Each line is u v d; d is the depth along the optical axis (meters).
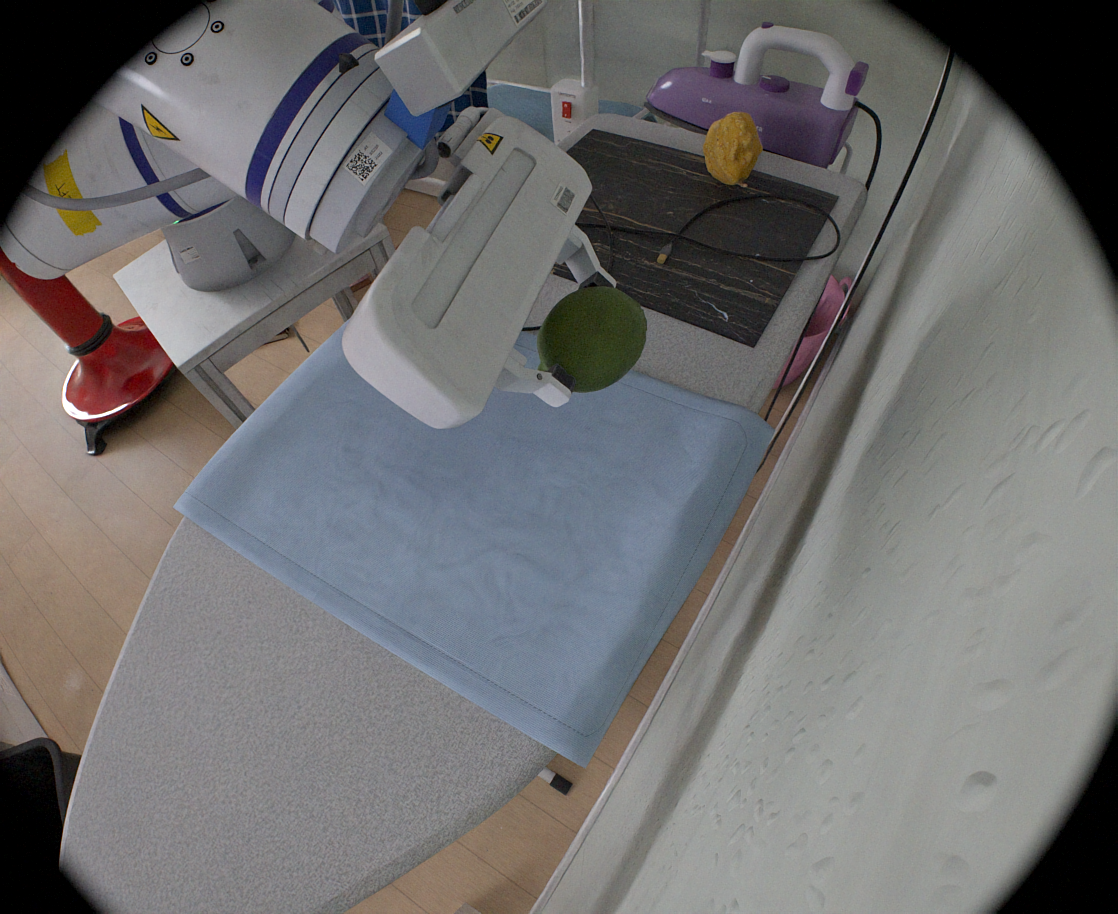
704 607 1.161
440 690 0.347
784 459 1.316
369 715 0.342
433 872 1.022
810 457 0.687
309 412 0.463
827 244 0.520
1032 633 0.080
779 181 0.571
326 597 0.382
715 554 1.293
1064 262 0.125
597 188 0.585
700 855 0.203
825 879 0.102
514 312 0.276
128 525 1.478
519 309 0.278
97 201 0.258
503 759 0.324
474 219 0.274
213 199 0.330
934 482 0.169
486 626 0.363
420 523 0.404
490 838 1.046
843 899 0.091
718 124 0.527
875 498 0.240
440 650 0.357
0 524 1.530
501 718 0.333
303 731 0.340
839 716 0.148
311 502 0.421
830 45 0.514
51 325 1.410
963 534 0.127
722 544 1.304
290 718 0.345
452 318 0.255
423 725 0.337
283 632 0.374
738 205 0.554
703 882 0.179
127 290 0.783
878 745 0.115
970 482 0.138
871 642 0.155
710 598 1.168
